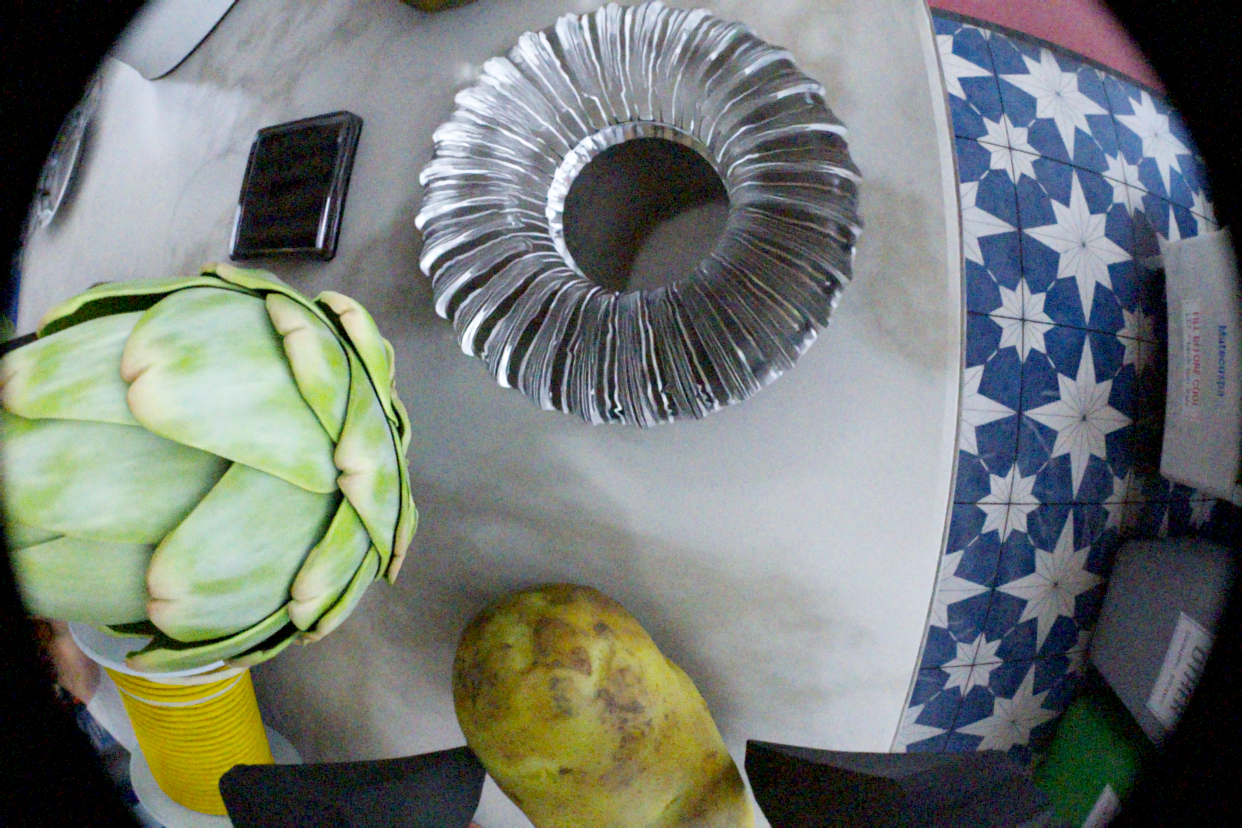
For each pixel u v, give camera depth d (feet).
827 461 0.465
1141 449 2.394
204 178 0.573
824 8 0.422
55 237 0.701
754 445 0.476
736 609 0.491
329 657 0.588
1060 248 2.426
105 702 0.819
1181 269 1.882
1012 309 2.533
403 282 0.522
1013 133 2.407
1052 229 2.425
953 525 2.699
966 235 2.549
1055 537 2.571
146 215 0.606
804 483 0.471
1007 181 2.457
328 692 0.597
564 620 0.410
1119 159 2.234
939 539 0.451
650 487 0.495
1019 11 2.235
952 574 2.718
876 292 0.445
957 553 2.705
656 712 0.394
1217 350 1.606
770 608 0.485
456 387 0.520
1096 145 2.268
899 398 0.449
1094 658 2.431
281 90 0.538
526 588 0.452
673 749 0.396
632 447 0.495
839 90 0.431
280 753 0.586
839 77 0.429
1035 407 2.551
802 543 0.475
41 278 0.725
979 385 2.613
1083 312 2.430
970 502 2.673
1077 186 2.347
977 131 2.459
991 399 2.604
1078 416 2.492
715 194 0.462
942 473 0.447
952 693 2.758
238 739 0.465
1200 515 2.276
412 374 0.528
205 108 0.569
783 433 0.470
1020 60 2.316
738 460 0.479
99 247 0.646
